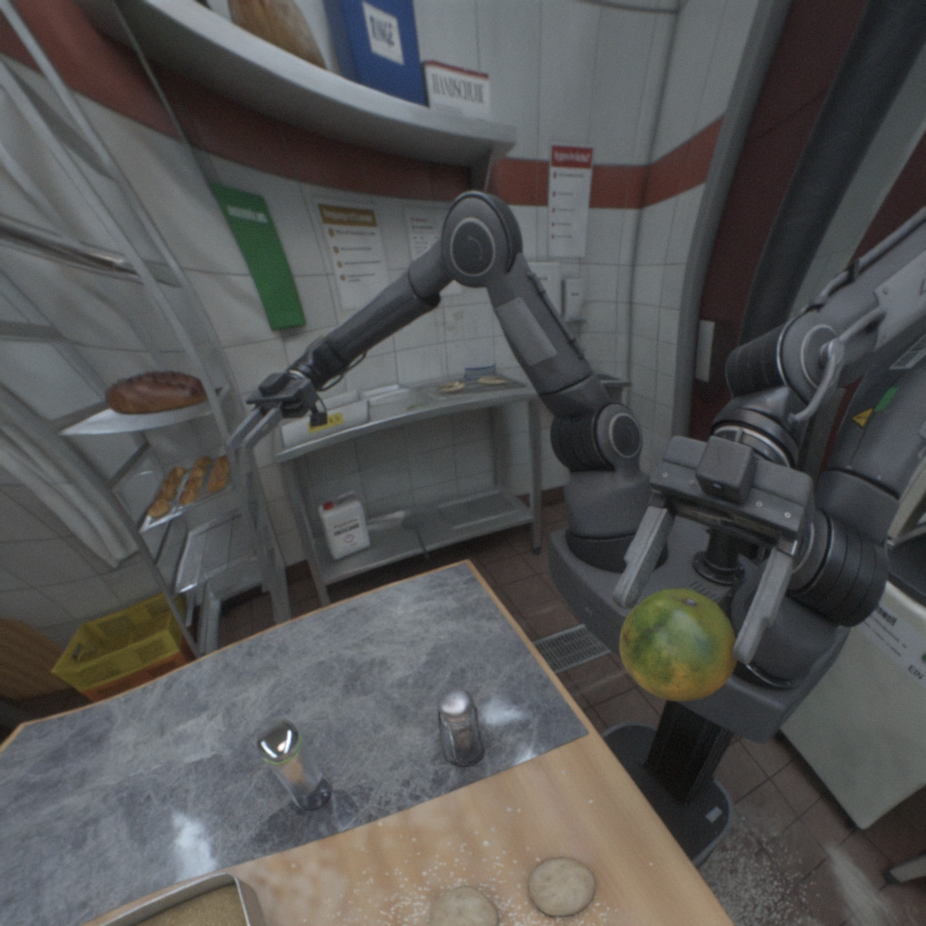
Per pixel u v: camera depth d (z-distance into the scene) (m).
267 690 0.675
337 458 2.091
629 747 1.361
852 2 1.211
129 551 1.740
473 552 2.499
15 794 0.538
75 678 1.647
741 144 1.403
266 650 0.736
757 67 1.330
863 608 0.405
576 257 1.792
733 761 1.586
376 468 2.229
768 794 1.477
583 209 1.677
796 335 0.245
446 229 0.431
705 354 1.806
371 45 1.160
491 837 0.520
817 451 0.565
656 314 1.954
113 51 1.179
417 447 2.252
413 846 0.512
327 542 2.105
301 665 0.709
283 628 0.772
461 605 0.791
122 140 1.218
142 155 1.232
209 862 0.472
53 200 1.232
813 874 1.235
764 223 1.374
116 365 1.395
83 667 1.632
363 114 1.179
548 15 1.412
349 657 0.717
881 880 1.185
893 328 0.270
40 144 1.200
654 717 1.740
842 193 0.359
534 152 1.519
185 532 1.797
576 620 2.112
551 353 0.542
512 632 0.743
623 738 1.383
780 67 1.318
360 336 0.562
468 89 1.281
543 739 0.608
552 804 0.546
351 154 1.340
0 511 1.526
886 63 0.330
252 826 0.516
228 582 2.207
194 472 1.489
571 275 1.850
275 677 0.693
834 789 1.326
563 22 1.431
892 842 1.267
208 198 1.284
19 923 0.429
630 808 0.537
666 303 1.859
